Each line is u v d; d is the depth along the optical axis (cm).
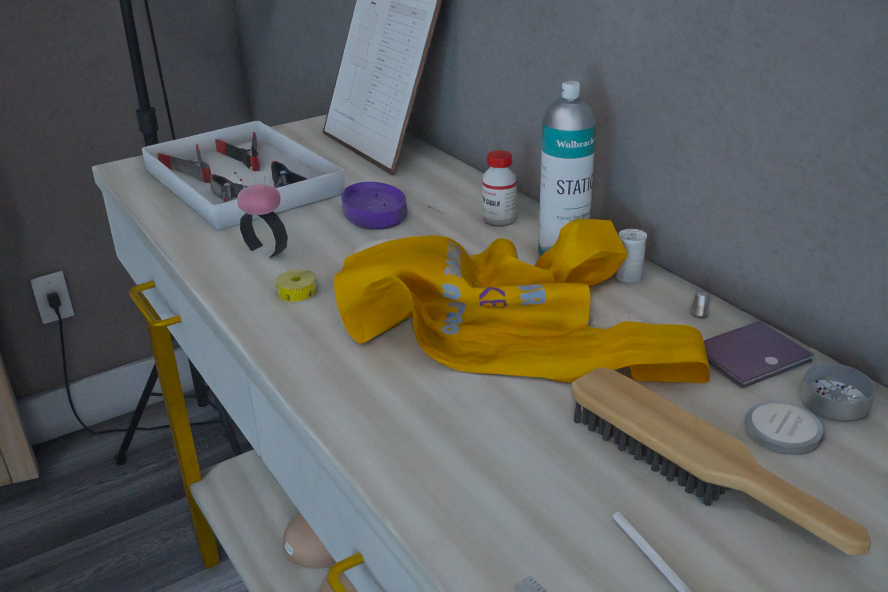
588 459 71.0
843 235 78.3
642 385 79.7
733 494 67.0
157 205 117.4
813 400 75.3
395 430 74.8
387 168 125.3
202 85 193.5
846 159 75.7
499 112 118.0
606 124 100.7
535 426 74.9
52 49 173.2
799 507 60.6
